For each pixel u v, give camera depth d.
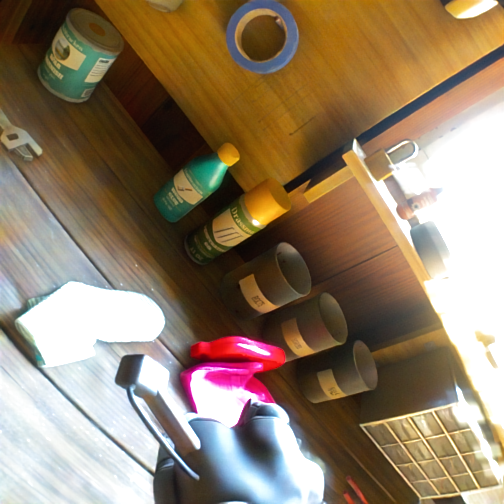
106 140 0.550
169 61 0.556
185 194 0.536
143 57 0.567
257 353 0.477
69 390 0.332
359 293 0.770
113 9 0.535
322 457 0.608
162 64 0.563
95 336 0.370
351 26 0.439
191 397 0.438
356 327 0.820
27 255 0.361
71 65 0.459
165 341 0.465
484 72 0.417
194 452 0.164
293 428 0.585
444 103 0.460
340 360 0.615
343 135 0.524
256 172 0.608
